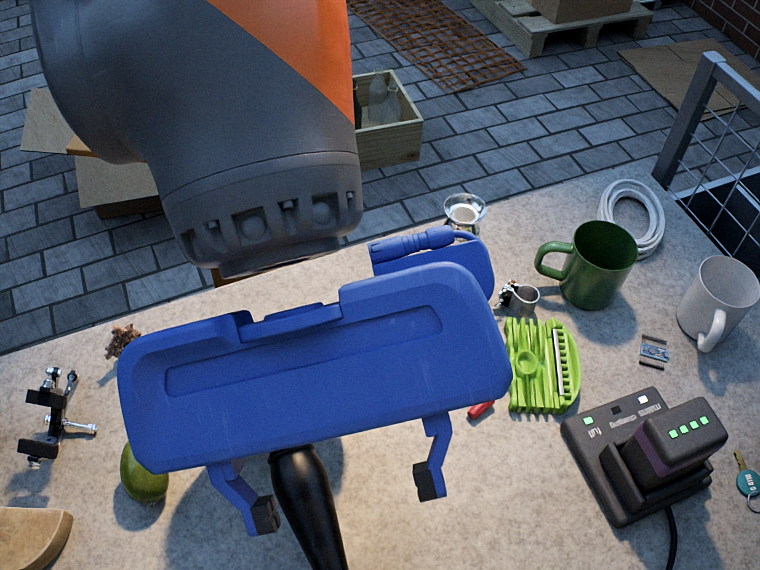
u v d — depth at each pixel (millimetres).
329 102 316
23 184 1983
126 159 345
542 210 881
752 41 2657
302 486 550
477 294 329
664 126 2316
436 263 331
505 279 806
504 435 681
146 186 1726
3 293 1724
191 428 337
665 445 558
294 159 303
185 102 294
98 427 660
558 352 722
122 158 342
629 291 805
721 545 613
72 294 1736
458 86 2373
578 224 870
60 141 1709
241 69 291
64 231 1870
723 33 2790
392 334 334
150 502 598
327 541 538
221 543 598
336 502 629
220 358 338
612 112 2342
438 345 330
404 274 330
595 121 2302
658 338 764
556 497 642
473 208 783
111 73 297
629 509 612
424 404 331
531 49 2489
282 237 308
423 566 596
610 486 632
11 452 635
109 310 1711
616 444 628
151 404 337
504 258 827
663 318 783
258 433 336
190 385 339
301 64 302
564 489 647
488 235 849
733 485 653
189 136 299
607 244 788
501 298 760
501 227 858
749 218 1053
